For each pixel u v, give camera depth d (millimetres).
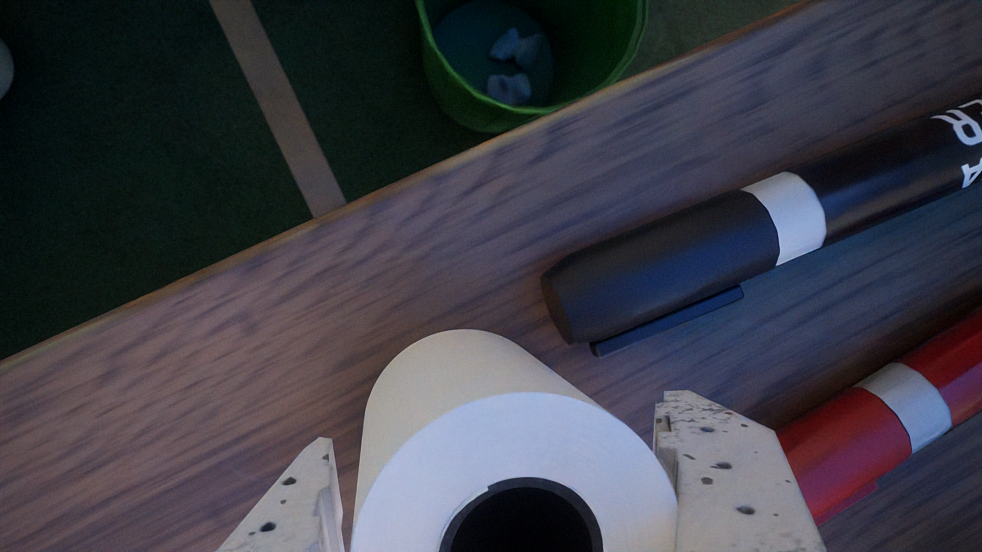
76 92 846
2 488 120
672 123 137
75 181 852
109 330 122
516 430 76
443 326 131
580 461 77
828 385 145
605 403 138
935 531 152
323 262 127
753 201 125
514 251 133
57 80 842
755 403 143
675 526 80
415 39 909
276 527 81
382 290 129
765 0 985
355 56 898
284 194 893
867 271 145
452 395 80
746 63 138
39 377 120
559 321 127
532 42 899
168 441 125
